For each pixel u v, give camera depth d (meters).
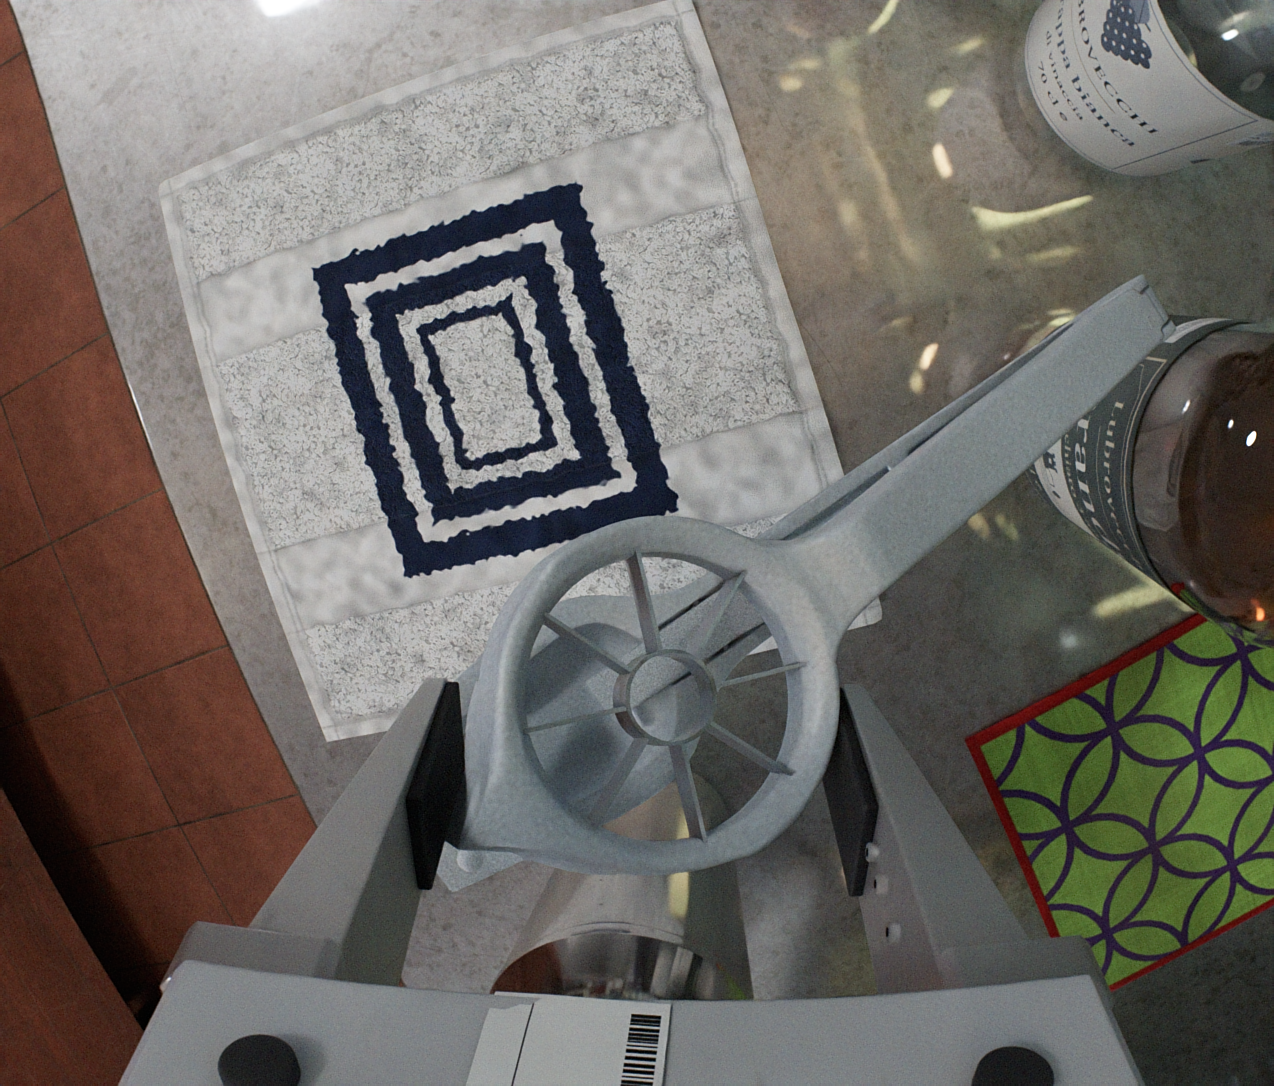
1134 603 0.396
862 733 0.143
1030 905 0.431
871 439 0.394
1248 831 0.411
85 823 1.546
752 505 0.400
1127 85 0.255
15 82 1.277
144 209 0.401
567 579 0.141
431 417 0.405
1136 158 0.303
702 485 0.400
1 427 1.402
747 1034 0.070
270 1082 0.061
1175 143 0.267
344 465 0.413
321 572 0.424
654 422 0.397
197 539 0.432
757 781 0.429
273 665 0.441
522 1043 0.069
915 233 0.374
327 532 0.420
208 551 0.432
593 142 0.375
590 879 0.325
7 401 1.391
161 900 1.562
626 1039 0.069
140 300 0.410
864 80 0.363
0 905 1.270
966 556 0.400
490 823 0.132
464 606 0.421
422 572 0.419
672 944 0.284
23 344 1.368
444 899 0.459
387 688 0.433
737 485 0.399
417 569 0.419
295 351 0.404
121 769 1.509
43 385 1.378
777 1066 0.067
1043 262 0.371
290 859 1.507
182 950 0.090
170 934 1.578
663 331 0.389
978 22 0.352
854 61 0.361
